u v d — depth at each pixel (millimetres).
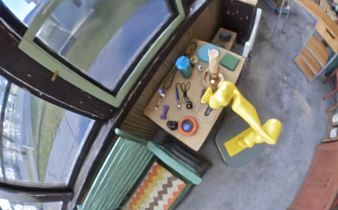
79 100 602
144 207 945
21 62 236
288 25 1676
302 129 1111
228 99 502
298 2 750
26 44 224
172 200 920
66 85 499
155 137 1682
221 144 1167
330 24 489
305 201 531
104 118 828
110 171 796
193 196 1273
